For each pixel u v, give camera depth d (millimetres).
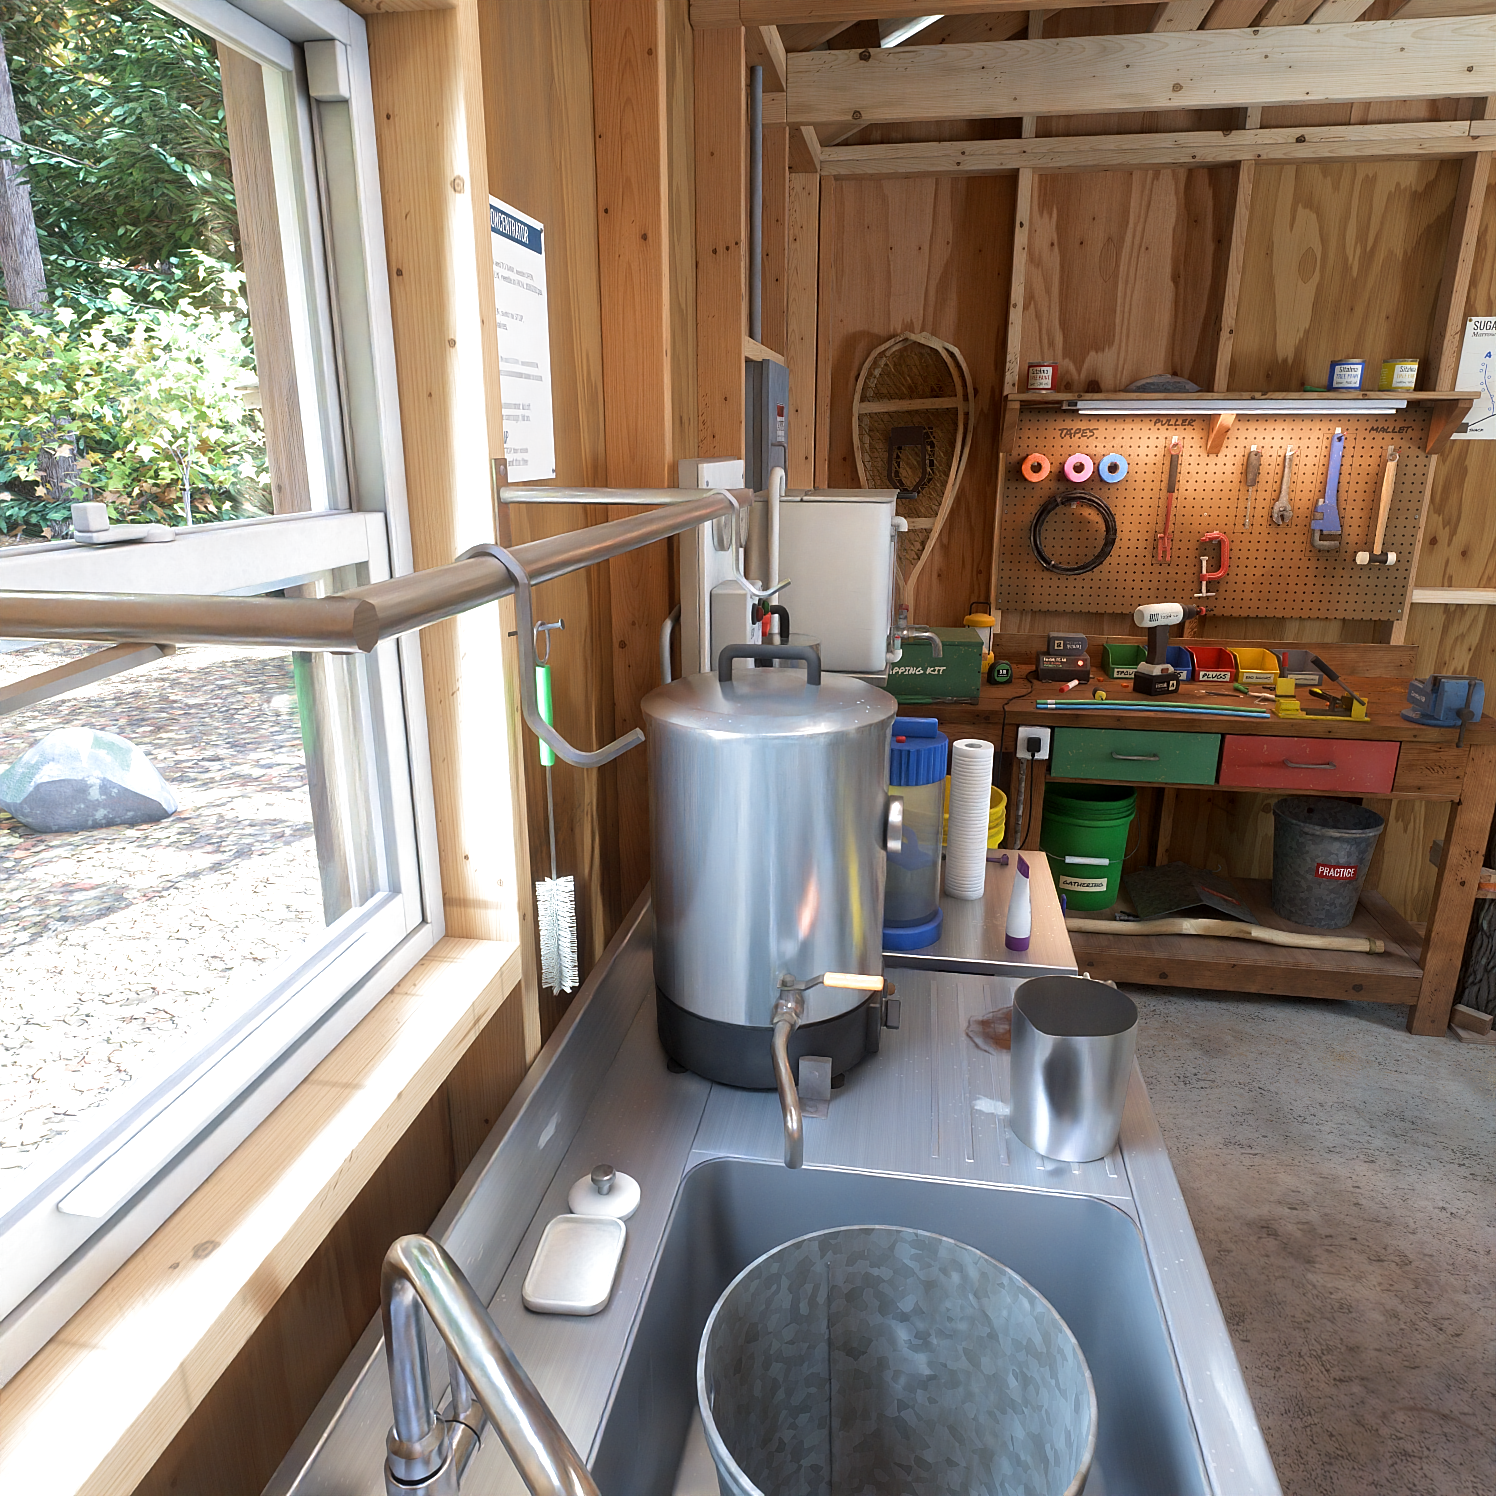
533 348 1184
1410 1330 1976
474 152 813
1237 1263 2136
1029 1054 1059
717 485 1442
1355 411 2940
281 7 697
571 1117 1096
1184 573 3287
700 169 1923
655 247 1386
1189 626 3337
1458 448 3152
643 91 1336
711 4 1812
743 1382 894
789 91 2384
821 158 3131
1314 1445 1750
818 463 3381
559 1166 1063
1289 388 3180
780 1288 920
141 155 9280
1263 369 3177
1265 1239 2200
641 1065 1233
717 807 1084
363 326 823
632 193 1372
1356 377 2946
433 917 969
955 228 3205
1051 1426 843
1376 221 3024
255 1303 603
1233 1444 770
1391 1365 1901
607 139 1359
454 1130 1067
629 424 1456
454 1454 663
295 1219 641
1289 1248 2176
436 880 972
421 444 873
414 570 905
